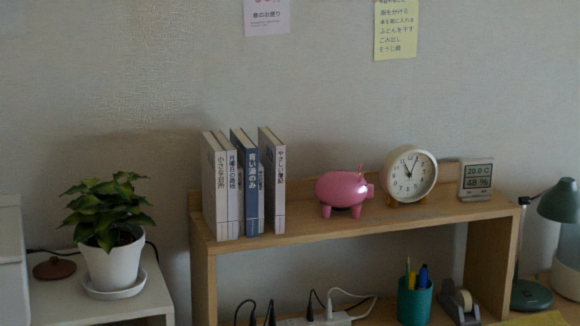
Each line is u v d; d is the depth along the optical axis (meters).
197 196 1.800
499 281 1.963
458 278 2.168
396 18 1.855
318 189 1.781
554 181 2.162
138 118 1.741
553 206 1.814
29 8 1.597
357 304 2.031
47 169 1.715
